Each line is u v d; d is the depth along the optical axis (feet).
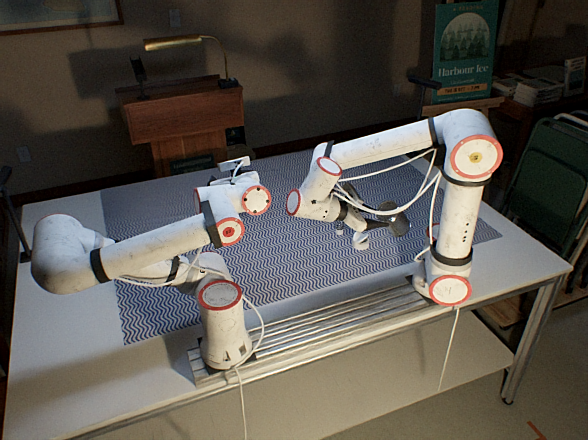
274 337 4.848
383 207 5.143
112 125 11.908
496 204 11.894
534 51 15.627
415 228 6.568
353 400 6.558
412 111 15.396
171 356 4.835
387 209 5.105
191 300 5.474
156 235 3.736
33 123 11.186
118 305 5.422
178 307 5.386
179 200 7.202
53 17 10.259
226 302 4.245
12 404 4.417
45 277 3.598
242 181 4.333
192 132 8.535
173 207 7.048
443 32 9.792
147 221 6.762
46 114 11.197
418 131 4.390
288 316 5.081
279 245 6.287
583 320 8.762
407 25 13.740
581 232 8.088
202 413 6.420
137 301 5.470
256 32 12.140
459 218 4.231
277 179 7.686
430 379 6.824
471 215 4.216
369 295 5.349
